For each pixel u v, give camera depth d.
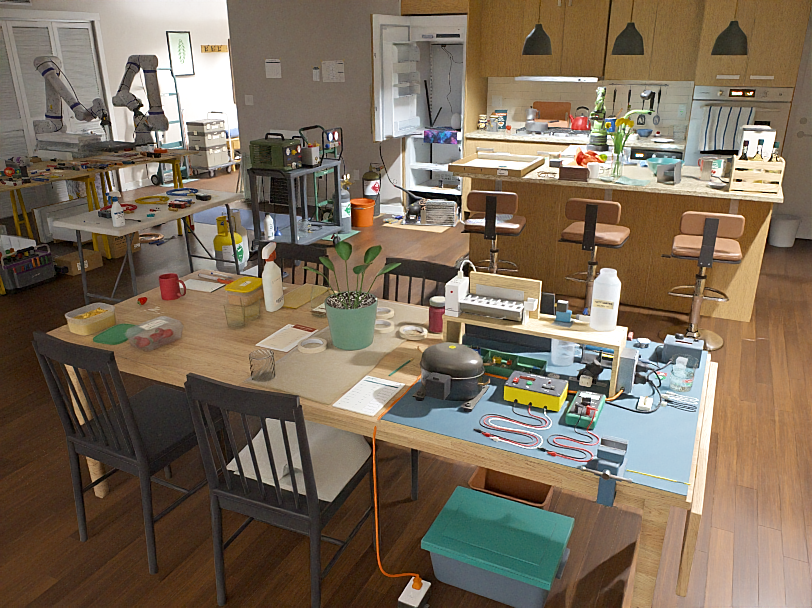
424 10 6.600
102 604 2.270
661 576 2.377
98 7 7.973
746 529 2.605
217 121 9.448
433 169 7.169
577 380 2.132
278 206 7.847
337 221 6.175
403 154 7.219
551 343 2.311
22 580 2.374
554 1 6.372
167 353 2.371
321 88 7.349
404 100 6.761
